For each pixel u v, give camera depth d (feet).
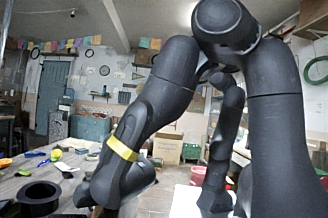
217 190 2.131
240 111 2.135
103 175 0.929
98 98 12.053
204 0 0.680
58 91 12.043
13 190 1.458
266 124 0.663
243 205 0.780
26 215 1.157
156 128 0.957
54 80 12.027
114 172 0.897
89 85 12.051
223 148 1.949
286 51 0.625
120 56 12.125
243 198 0.786
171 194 6.421
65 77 12.023
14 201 1.309
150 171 1.230
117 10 6.924
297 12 4.391
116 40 9.256
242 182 0.908
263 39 0.686
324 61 3.489
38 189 1.472
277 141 0.606
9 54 9.740
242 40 0.632
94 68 12.067
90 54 12.081
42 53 11.206
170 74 0.951
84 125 10.488
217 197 2.107
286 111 0.596
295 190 0.468
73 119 10.477
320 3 3.095
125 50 11.017
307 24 3.265
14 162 2.086
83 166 2.757
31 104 11.919
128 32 9.451
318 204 0.424
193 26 0.731
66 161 2.787
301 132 0.571
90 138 10.475
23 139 5.887
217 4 0.616
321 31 3.369
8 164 1.860
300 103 0.589
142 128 0.890
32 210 1.162
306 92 3.992
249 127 0.799
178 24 7.779
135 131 0.891
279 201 0.476
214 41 0.685
